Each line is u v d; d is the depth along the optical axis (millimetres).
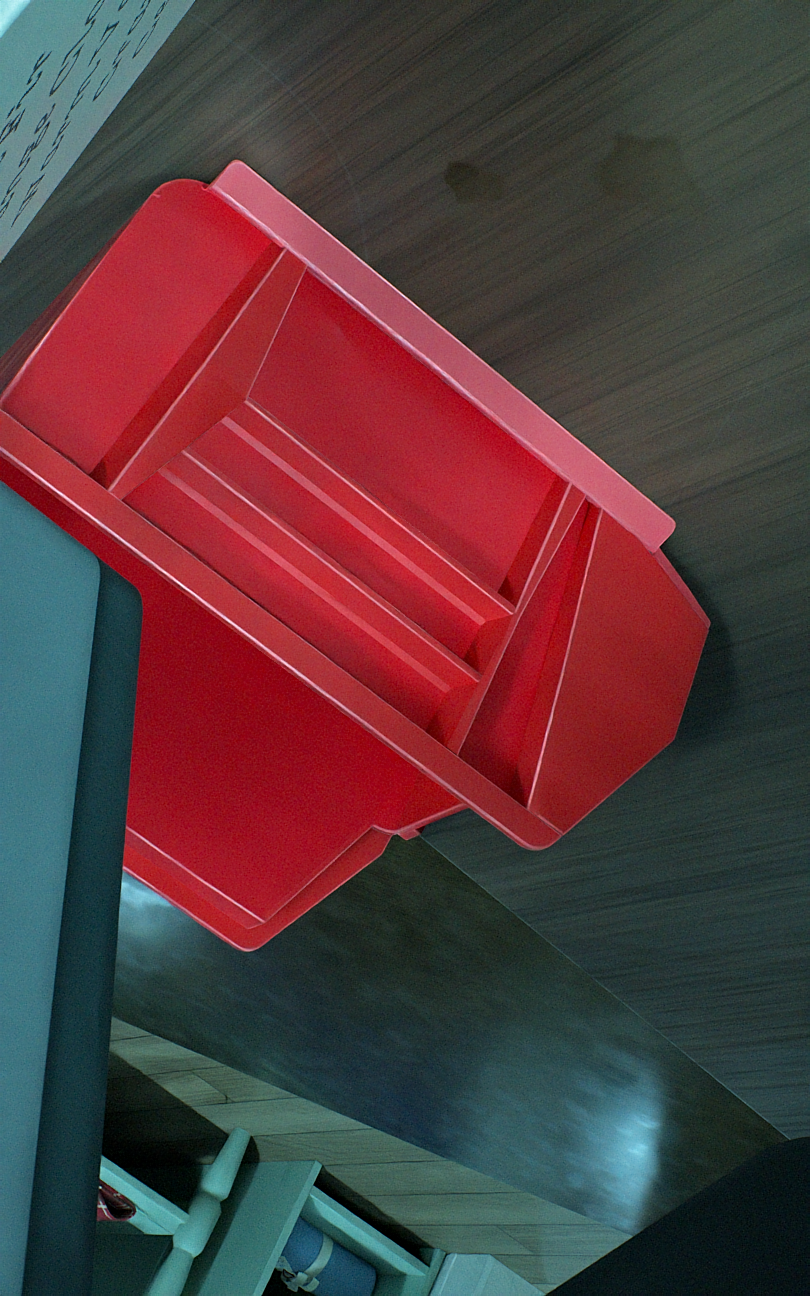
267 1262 3629
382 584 354
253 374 345
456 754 343
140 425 334
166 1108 3854
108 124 359
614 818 476
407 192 343
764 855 462
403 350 372
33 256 398
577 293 346
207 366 340
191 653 436
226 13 327
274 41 328
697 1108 1776
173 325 347
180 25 333
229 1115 3735
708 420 357
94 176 372
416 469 365
